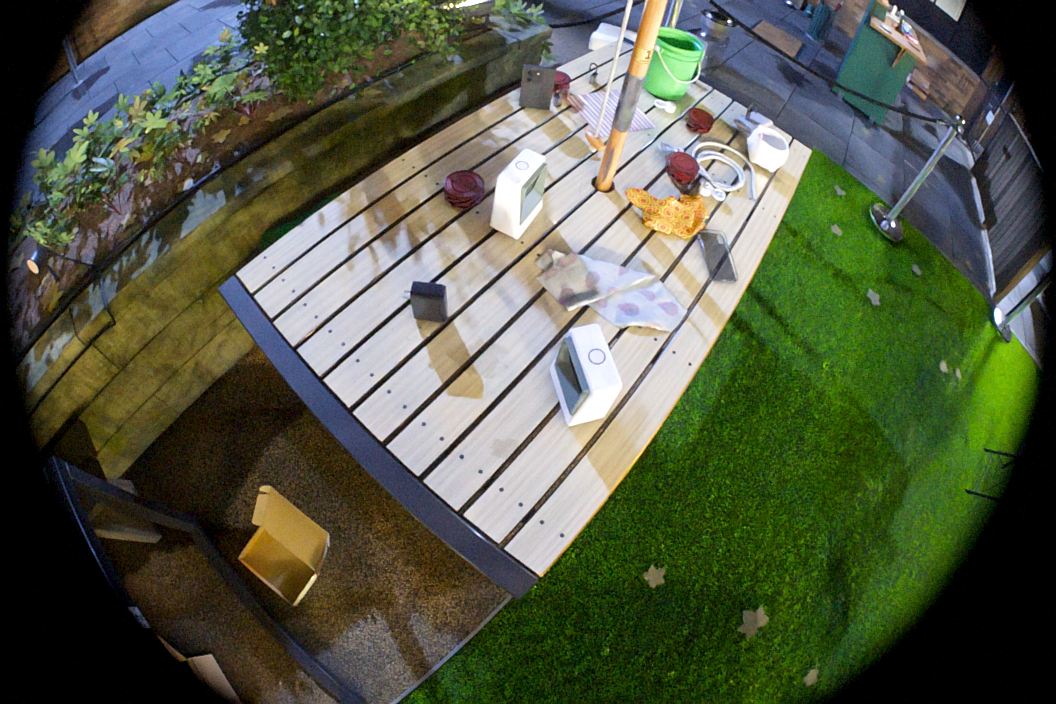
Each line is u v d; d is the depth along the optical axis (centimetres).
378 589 114.2
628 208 110.2
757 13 443.0
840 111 325.4
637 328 91.0
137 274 93.0
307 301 86.1
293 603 102.3
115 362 97.2
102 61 289.8
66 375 79.7
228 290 84.8
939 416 165.0
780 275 205.3
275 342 80.0
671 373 86.0
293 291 86.8
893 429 160.9
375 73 151.8
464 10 158.1
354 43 119.3
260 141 124.7
